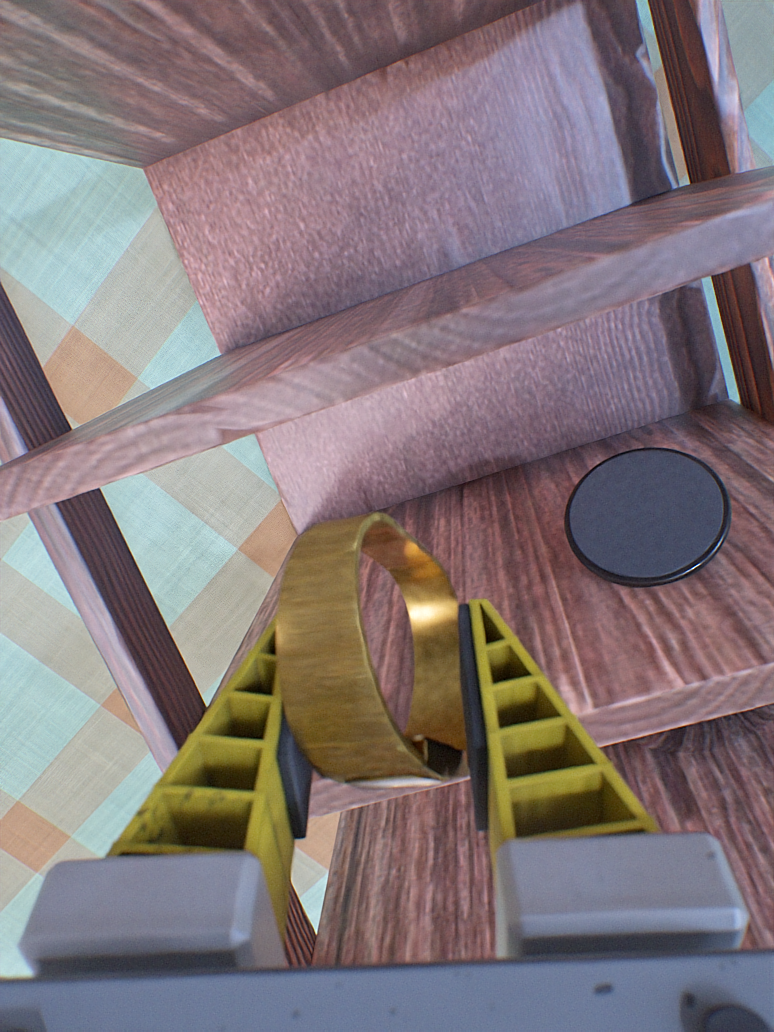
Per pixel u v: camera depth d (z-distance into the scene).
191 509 0.479
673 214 0.221
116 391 0.459
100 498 0.270
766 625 0.222
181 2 0.223
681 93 0.349
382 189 0.402
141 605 0.274
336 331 0.261
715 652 0.218
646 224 0.223
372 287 0.418
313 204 0.407
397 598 0.329
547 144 0.390
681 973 0.073
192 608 0.501
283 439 0.449
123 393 0.459
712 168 0.340
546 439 0.438
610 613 0.257
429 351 0.185
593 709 0.214
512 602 0.289
